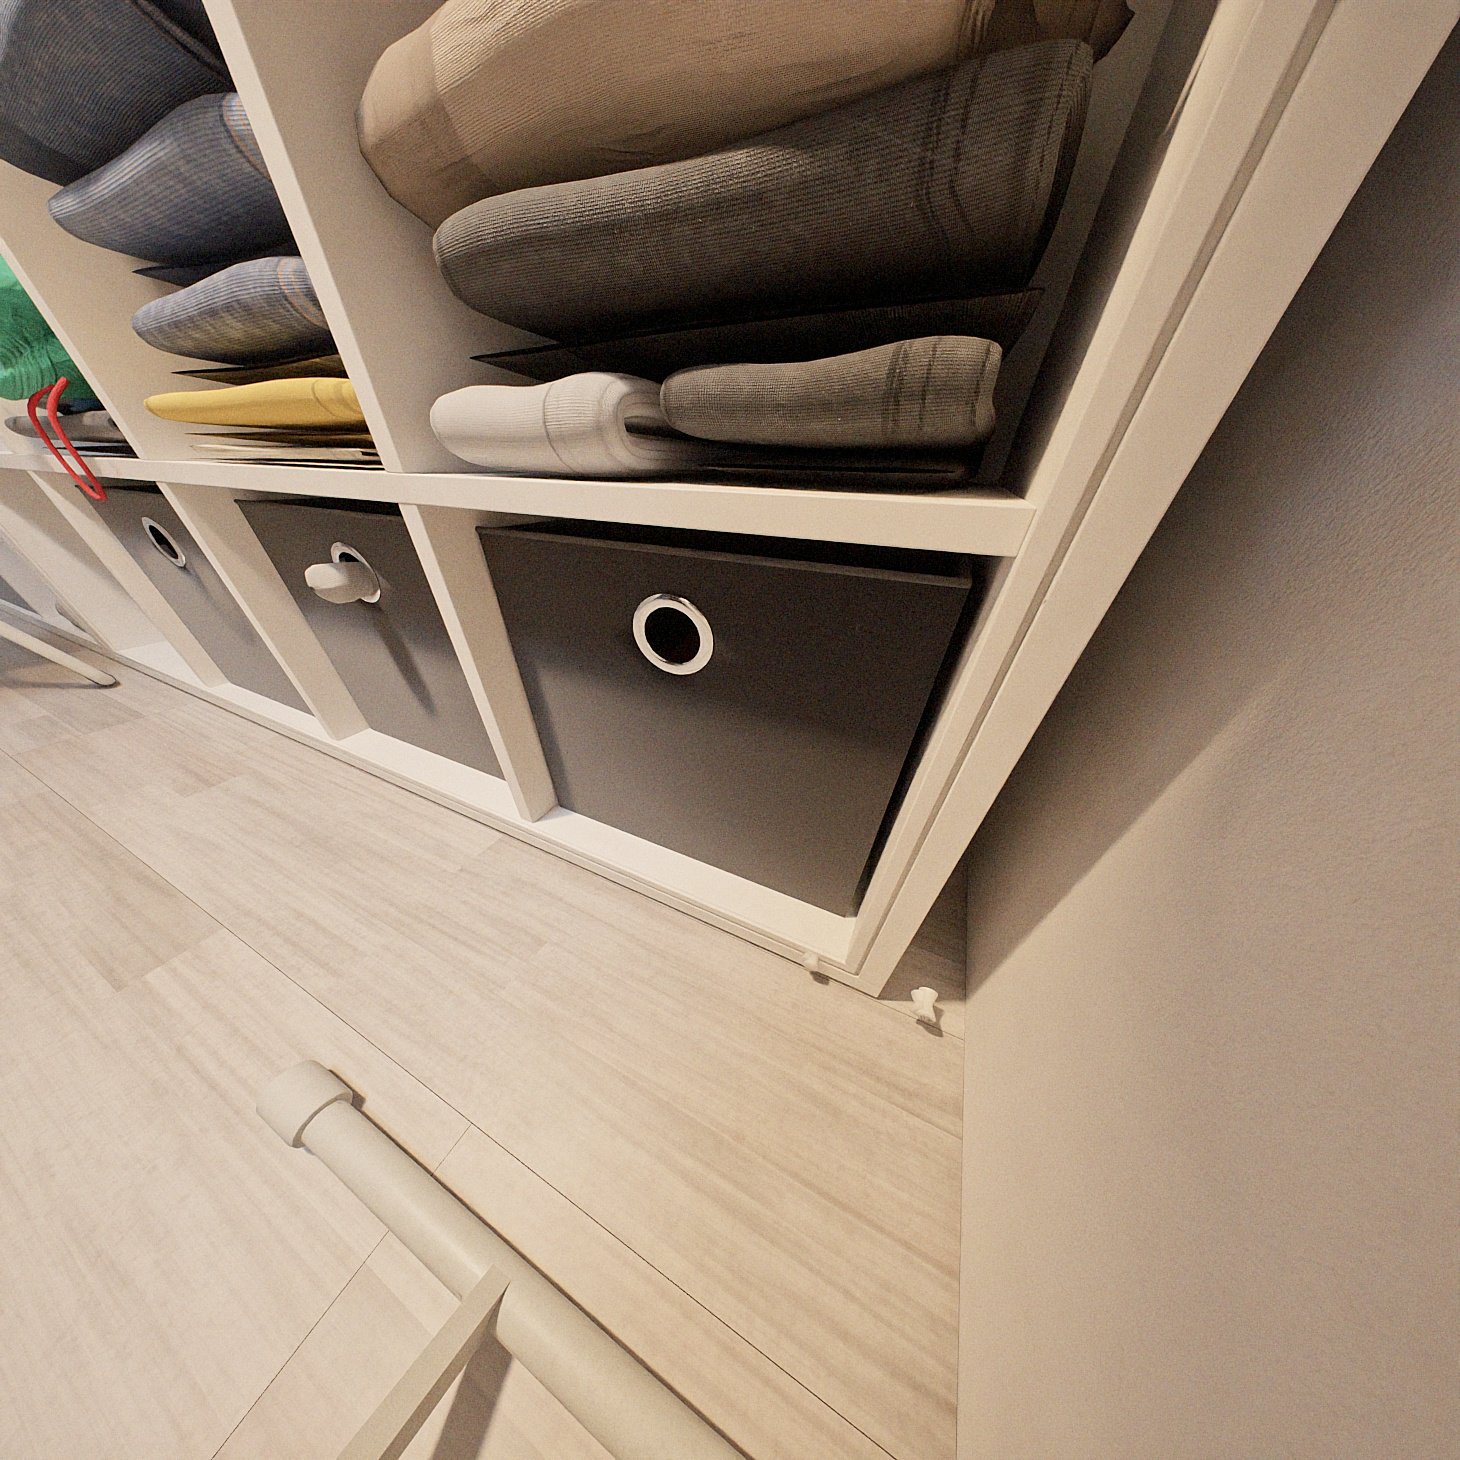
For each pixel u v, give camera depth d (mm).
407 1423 162
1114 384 119
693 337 201
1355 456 153
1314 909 118
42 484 520
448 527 291
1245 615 181
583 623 308
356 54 195
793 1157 265
